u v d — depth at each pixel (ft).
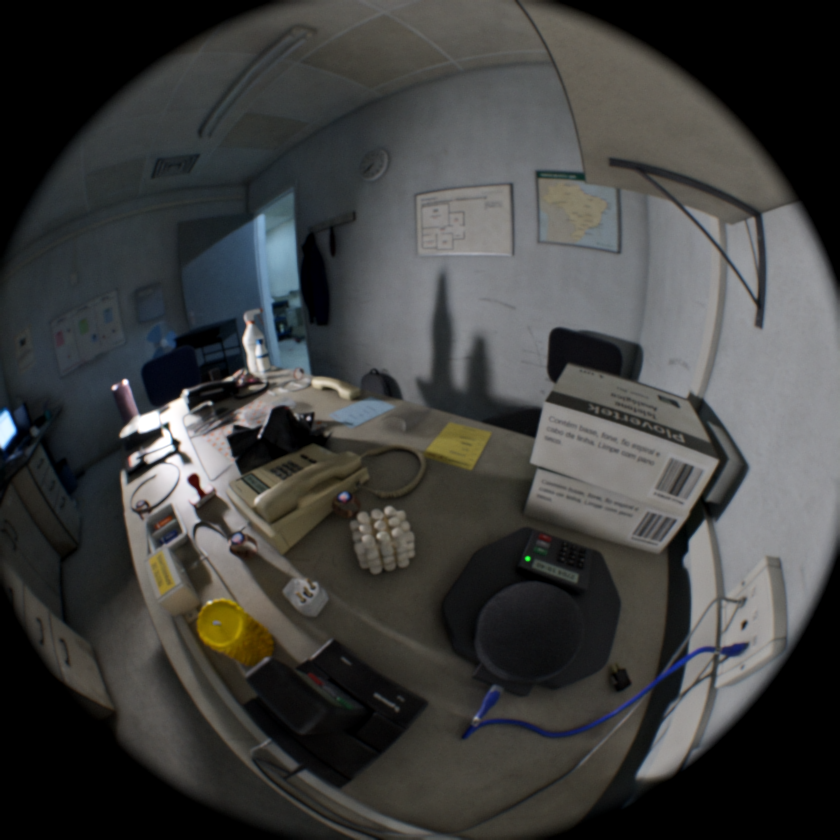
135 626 1.698
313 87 2.325
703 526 0.716
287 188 5.806
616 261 3.006
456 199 3.921
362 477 1.516
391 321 6.033
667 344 1.940
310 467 1.323
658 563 0.862
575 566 0.874
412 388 6.532
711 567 0.523
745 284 0.443
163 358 3.694
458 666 0.675
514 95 2.126
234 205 6.773
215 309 7.556
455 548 1.151
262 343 3.276
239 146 3.883
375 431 2.056
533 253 3.745
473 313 4.877
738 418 0.667
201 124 2.096
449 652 0.728
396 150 3.890
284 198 6.514
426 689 0.602
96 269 3.423
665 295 1.989
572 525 1.153
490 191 3.533
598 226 2.881
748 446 0.551
